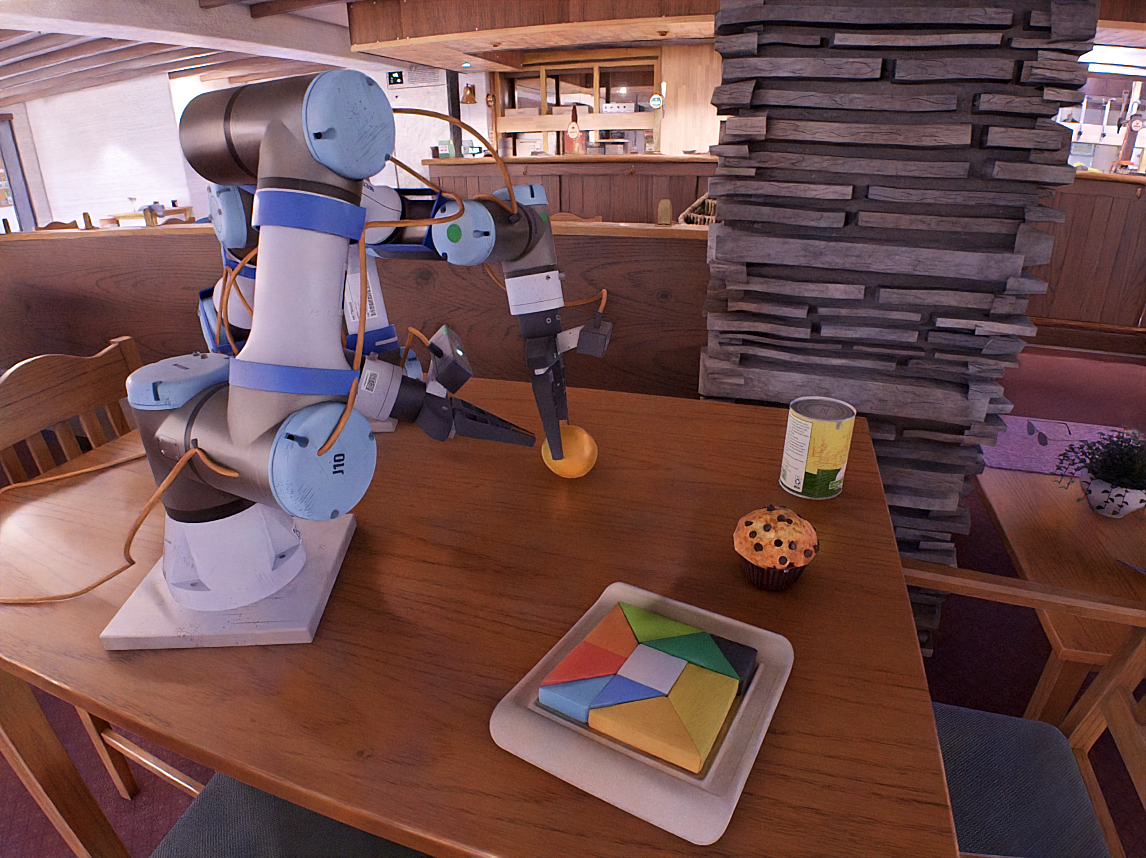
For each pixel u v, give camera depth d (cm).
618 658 46.2
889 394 102.6
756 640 49.6
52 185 742.7
